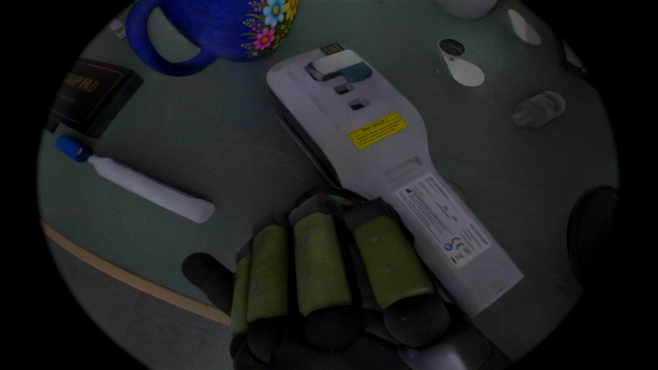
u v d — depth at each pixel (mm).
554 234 177
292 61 146
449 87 197
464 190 183
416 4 232
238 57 183
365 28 220
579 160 194
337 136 130
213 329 841
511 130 198
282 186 179
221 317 155
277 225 95
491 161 190
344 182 141
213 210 169
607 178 192
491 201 182
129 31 105
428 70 210
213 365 804
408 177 137
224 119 191
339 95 134
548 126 201
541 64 220
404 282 56
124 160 179
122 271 159
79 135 183
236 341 75
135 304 847
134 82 187
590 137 201
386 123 134
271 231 91
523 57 221
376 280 60
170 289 159
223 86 198
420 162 140
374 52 212
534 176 188
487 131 197
